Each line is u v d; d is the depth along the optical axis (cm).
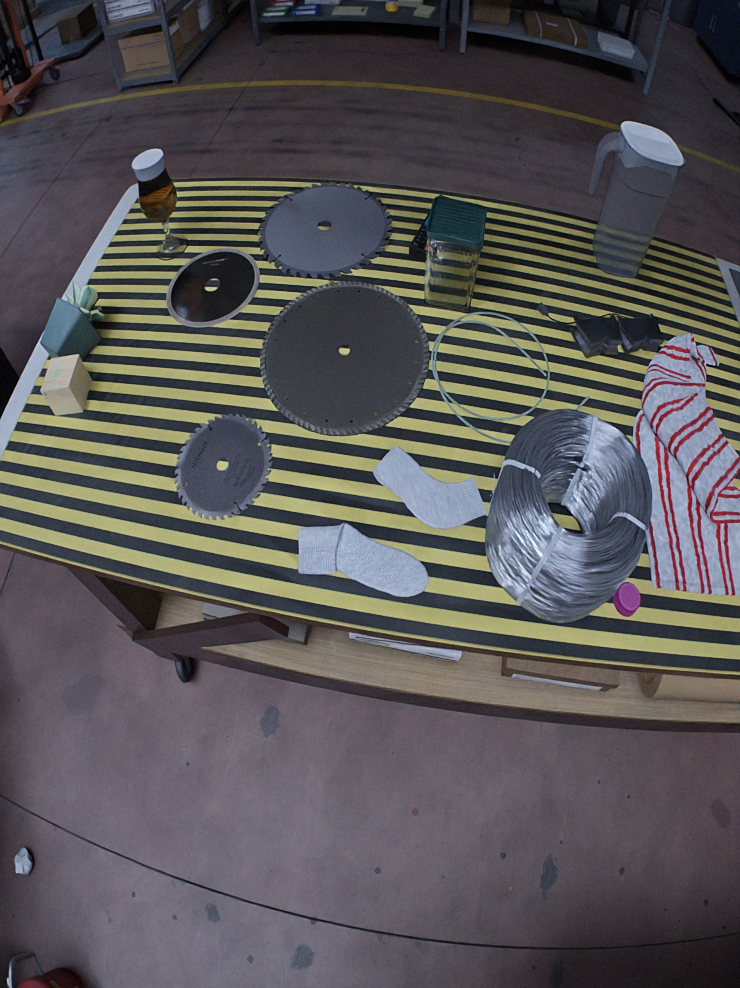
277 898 129.2
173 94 340.0
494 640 66.2
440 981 118.7
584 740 146.8
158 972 117.9
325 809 140.4
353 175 273.4
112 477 77.5
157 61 342.2
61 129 333.7
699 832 131.1
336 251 98.9
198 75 353.9
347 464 77.8
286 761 146.4
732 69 387.6
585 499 68.1
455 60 354.3
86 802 138.4
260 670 130.2
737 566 68.7
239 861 133.5
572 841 134.0
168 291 95.6
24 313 234.8
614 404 82.7
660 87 361.4
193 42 369.7
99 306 89.8
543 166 281.7
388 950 123.0
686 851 129.1
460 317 90.5
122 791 140.7
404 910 127.9
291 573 70.5
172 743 147.9
